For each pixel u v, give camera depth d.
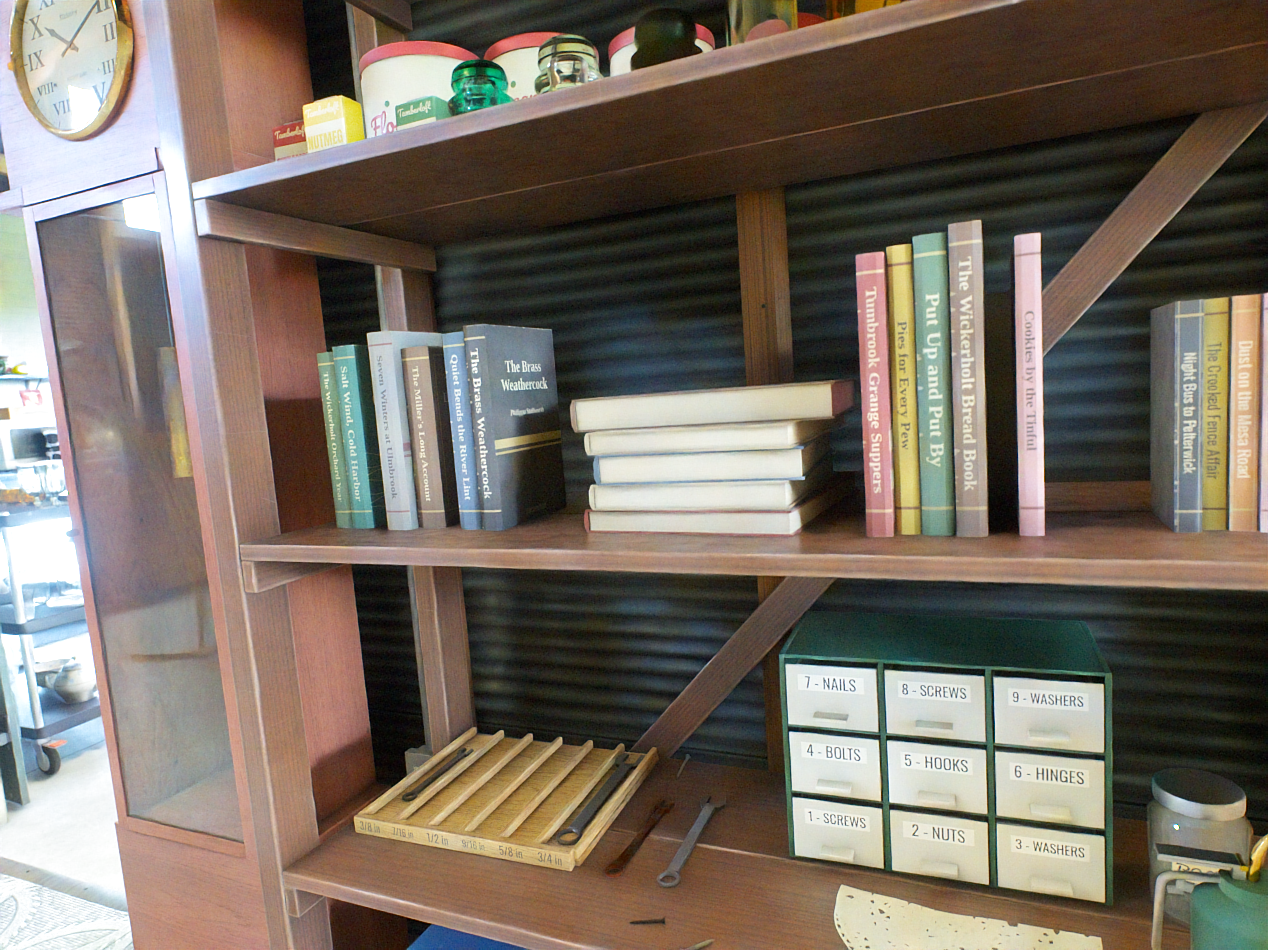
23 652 2.465
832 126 0.770
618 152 0.803
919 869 0.849
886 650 0.864
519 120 0.692
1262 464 0.596
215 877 1.273
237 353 0.911
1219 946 0.634
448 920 0.853
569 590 1.331
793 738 0.882
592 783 1.076
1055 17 0.560
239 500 0.909
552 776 1.121
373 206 0.945
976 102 0.731
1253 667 0.956
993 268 1.012
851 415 1.110
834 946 0.759
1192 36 0.613
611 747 1.345
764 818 0.988
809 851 0.893
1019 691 0.787
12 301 4.535
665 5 1.134
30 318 4.619
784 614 1.070
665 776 1.114
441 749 1.262
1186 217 0.924
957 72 0.652
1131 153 0.941
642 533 0.785
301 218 0.977
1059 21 0.568
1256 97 0.778
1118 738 1.030
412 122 0.891
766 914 0.811
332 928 1.289
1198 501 0.612
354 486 0.953
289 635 0.970
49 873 1.976
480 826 1.004
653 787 1.085
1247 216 0.905
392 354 0.898
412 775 1.131
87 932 1.738
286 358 1.272
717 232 1.149
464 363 0.865
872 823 0.862
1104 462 0.992
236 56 1.157
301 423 1.297
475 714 1.444
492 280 1.314
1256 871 0.638
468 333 0.851
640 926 0.807
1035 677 0.926
